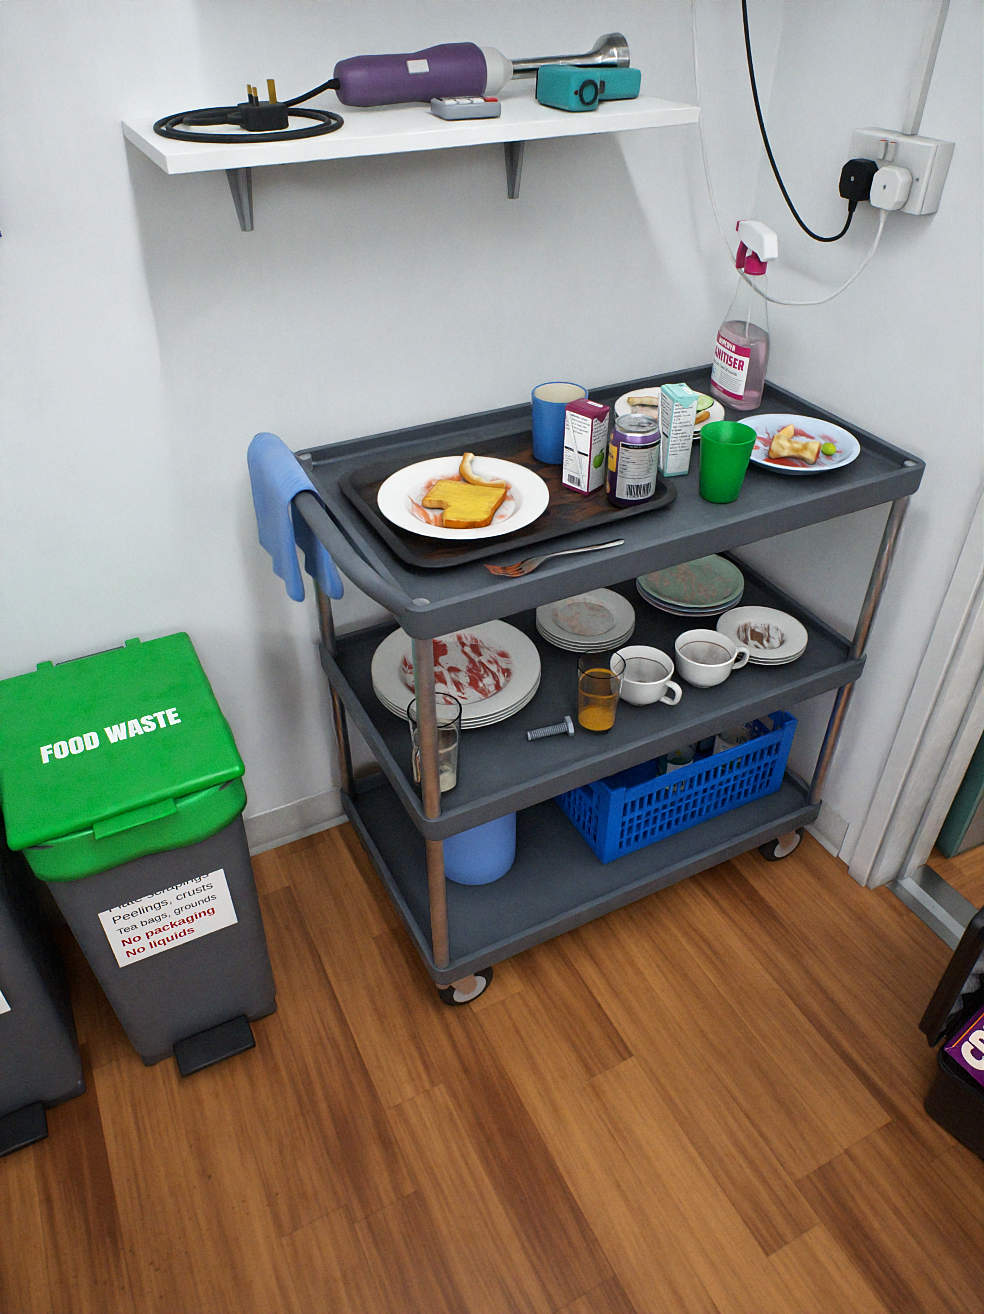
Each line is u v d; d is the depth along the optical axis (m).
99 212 1.156
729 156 1.513
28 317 1.183
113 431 1.308
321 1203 1.368
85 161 1.120
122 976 1.360
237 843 1.318
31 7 1.021
